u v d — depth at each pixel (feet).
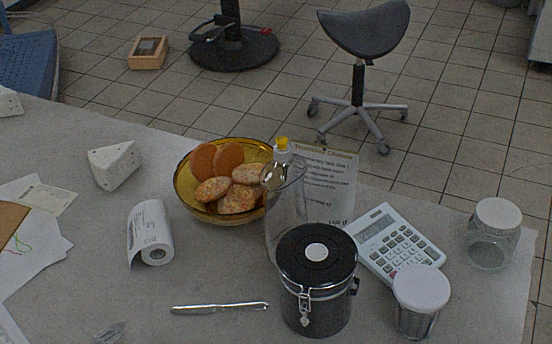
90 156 3.959
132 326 3.160
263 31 10.109
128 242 3.542
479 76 9.668
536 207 7.303
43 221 3.809
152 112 9.286
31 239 3.685
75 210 3.878
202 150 3.813
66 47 11.081
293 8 11.933
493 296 3.205
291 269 2.780
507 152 8.144
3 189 4.070
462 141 8.375
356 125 8.781
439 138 8.452
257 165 3.834
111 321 3.191
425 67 9.959
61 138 4.501
